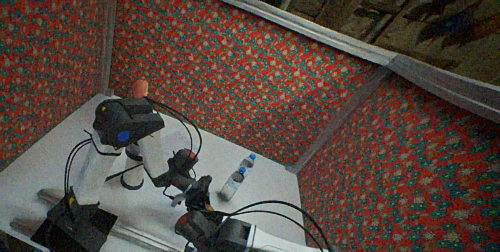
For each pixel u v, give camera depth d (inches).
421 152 24.60
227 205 38.82
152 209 34.34
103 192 33.98
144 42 42.35
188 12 36.99
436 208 21.31
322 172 41.01
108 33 41.48
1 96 26.46
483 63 67.26
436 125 24.53
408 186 24.32
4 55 24.67
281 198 43.85
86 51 39.45
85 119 43.81
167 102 49.73
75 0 31.49
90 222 28.73
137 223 32.15
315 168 43.87
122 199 34.08
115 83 49.98
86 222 27.25
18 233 26.64
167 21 38.80
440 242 20.10
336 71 36.37
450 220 20.15
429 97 26.64
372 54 32.88
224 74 42.33
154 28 40.17
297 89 40.10
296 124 44.45
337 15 44.90
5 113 28.08
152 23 39.68
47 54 30.80
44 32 28.65
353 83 36.77
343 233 30.44
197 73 43.68
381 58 32.93
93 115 45.24
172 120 51.20
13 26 24.35
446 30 60.38
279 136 47.30
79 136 40.31
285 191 45.62
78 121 42.90
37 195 29.76
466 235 19.03
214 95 45.70
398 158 26.73
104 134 18.12
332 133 41.86
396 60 31.76
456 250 19.13
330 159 39.98
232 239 19.25
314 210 39.13
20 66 27.31
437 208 21.25
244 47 38.19
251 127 47.93
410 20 64.13
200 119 50.24
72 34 33.93
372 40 63.61
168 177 27.13
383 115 31.57
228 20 36.16
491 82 69.50
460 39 65.17
